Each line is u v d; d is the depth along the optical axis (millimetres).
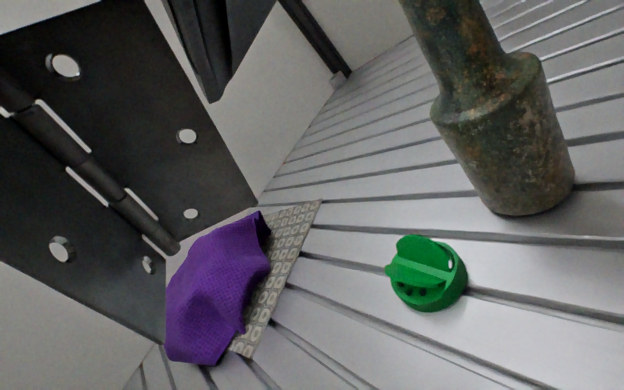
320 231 427
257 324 382
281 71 801
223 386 349
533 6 425
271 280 431
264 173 756
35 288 482
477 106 175
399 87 575
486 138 181
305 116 847
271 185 735
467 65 166
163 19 619
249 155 731
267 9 74
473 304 213
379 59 802
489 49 162
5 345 458
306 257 429
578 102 265
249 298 430
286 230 505
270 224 572
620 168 204
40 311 484
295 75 830
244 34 77
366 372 236
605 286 169
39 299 484
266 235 539
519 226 227
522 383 175
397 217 331
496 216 246
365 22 769
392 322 249
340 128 657
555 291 184
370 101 636
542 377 162
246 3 68
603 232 187
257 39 758
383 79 672
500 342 186
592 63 282
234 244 440
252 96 743
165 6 74
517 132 175
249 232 463
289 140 809
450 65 169
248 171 728
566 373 157
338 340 276
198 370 410
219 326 405
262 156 754
